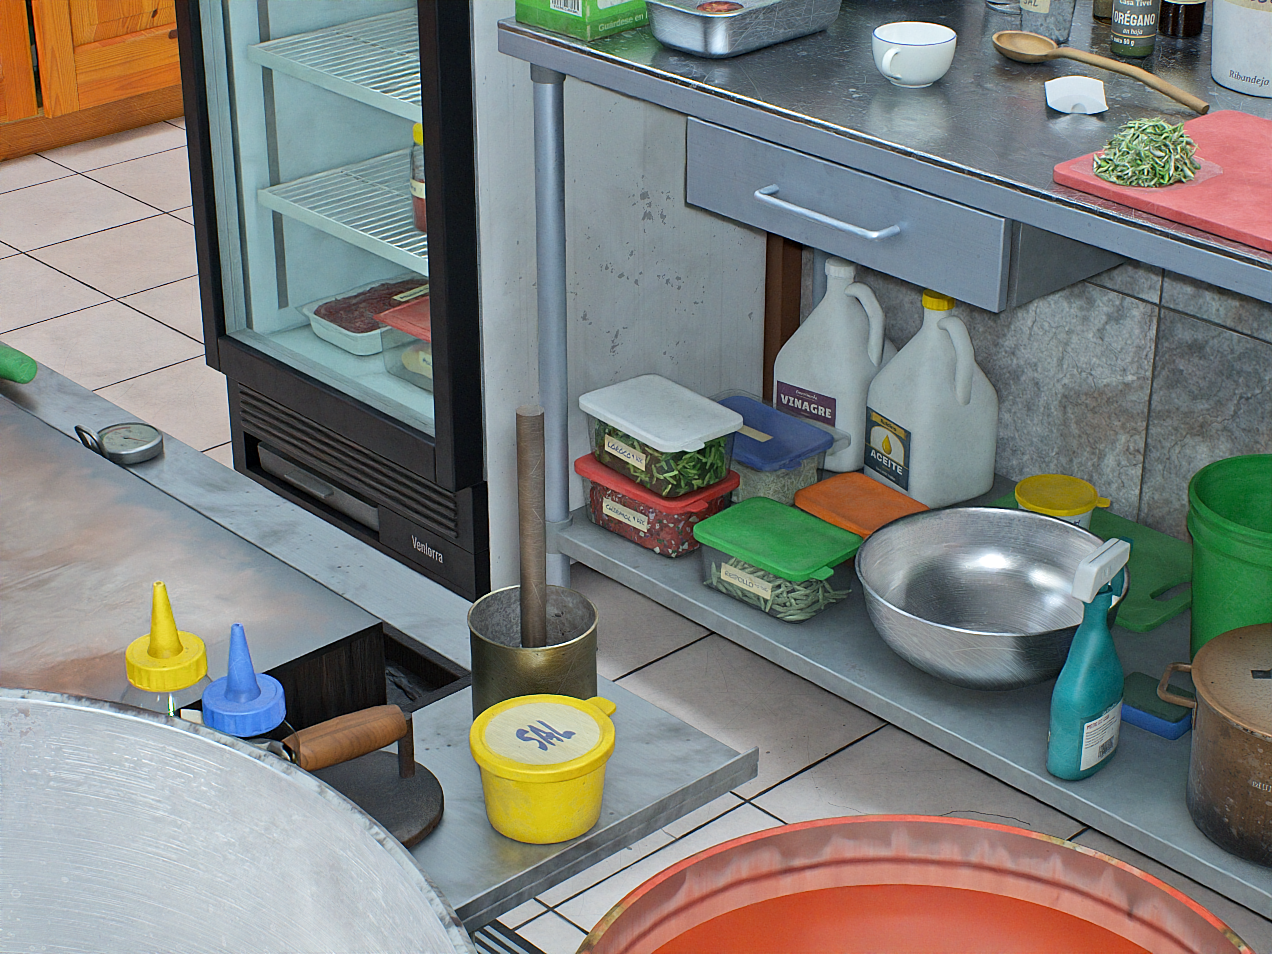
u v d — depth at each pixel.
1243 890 2.598
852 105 2.714
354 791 1.585
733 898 1.546
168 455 2.063
